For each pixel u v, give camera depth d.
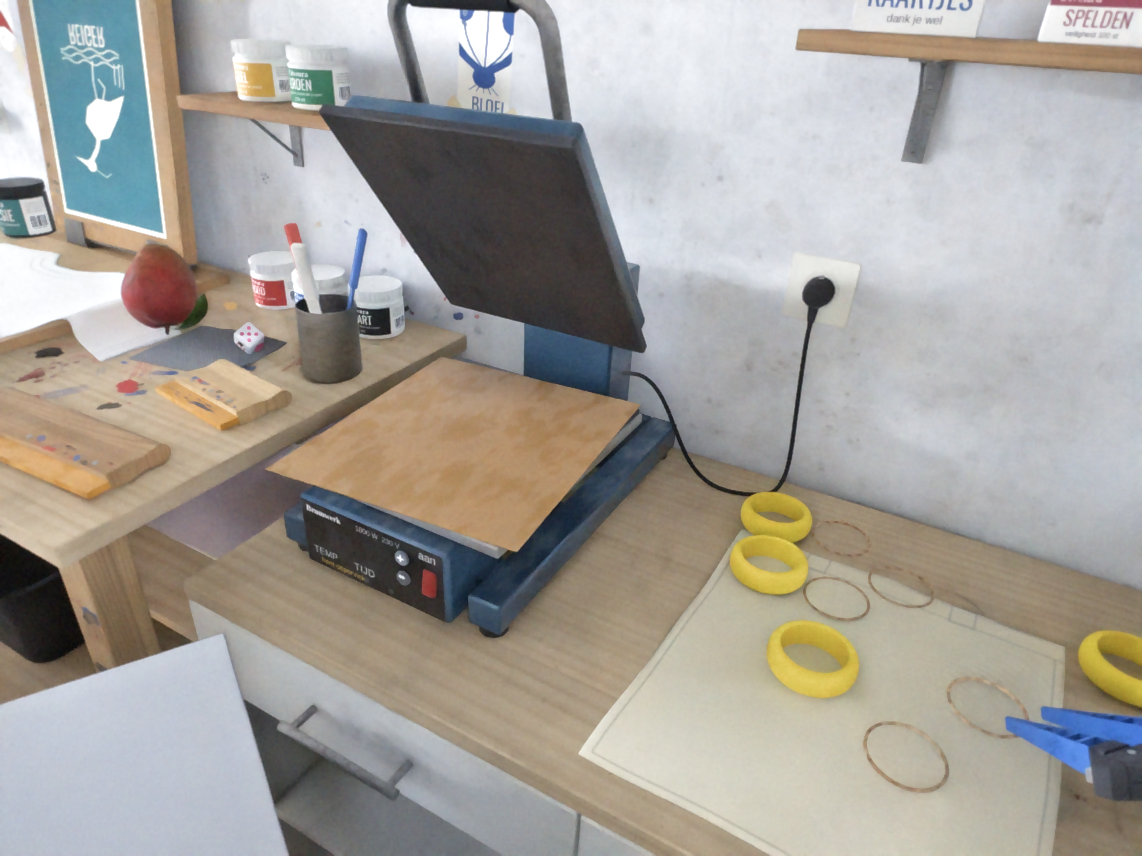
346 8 1.137
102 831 0.507
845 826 0.616
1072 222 0.803
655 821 0.613
